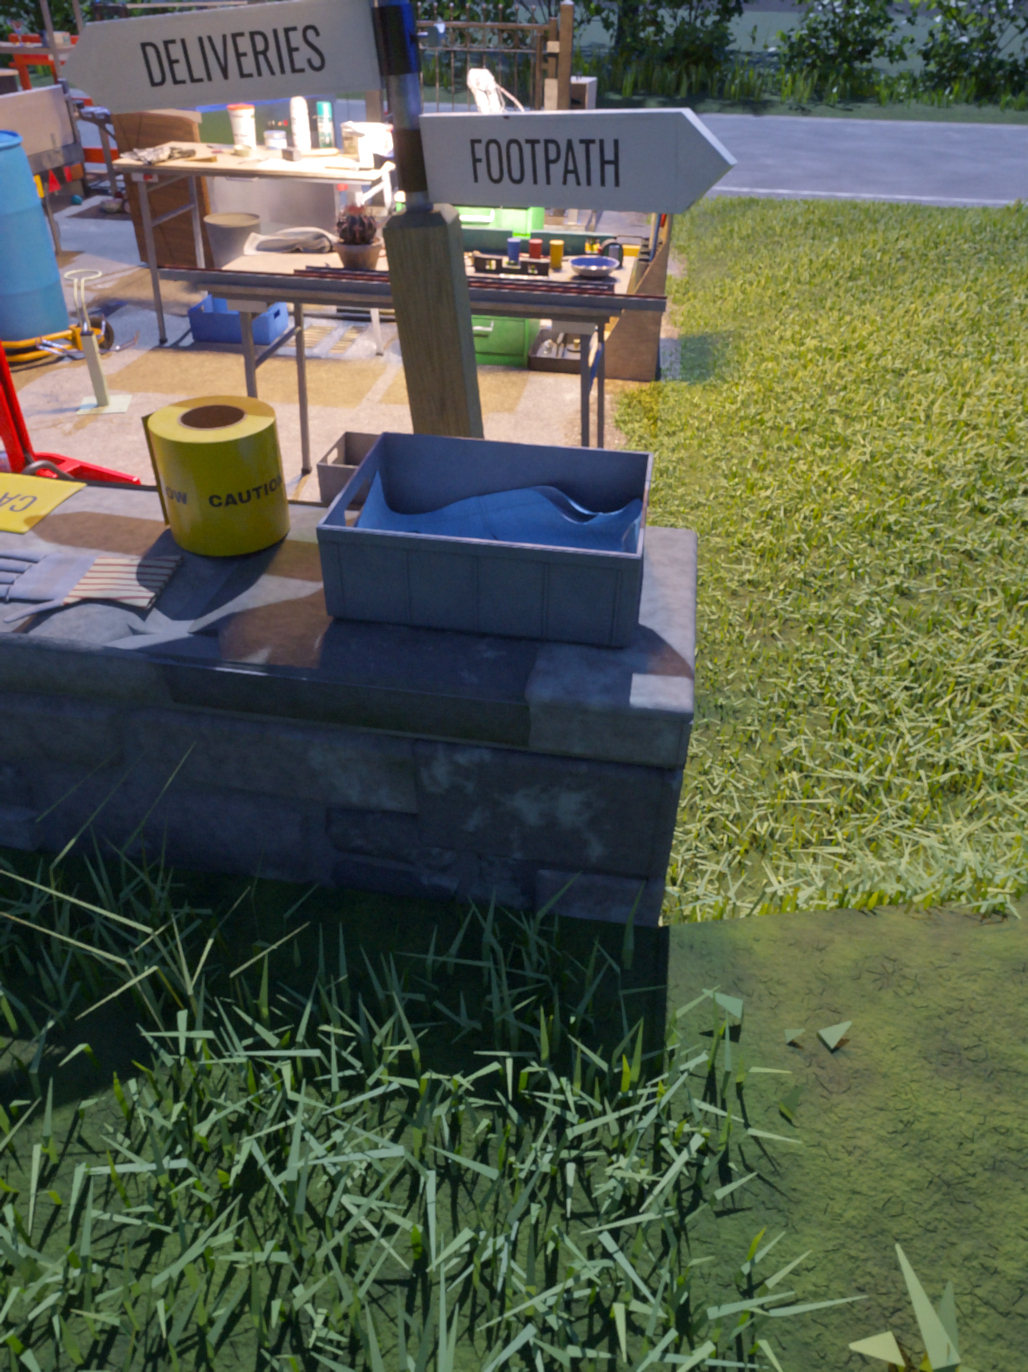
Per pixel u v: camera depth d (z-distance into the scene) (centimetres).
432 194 125.5
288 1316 82.5
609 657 103.1
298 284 268.2
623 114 104.8
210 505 114.8
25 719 112.9
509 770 104.5
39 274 430.9
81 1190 91.7
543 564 98.7
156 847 123.2
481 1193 91.0
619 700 97.3
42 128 559.4
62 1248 87.5
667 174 105.2
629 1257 86.1
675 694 98.1
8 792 121.8
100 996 109.1
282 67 120.9
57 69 702.1
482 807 108.5
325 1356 80.2
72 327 447.6
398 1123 96.5
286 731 108.3
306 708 104.1
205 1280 84.9
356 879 120.9
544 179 114.5
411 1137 95.4
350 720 104.1
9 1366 80.0
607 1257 86.2
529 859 112.5
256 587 113.6
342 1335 81.4
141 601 109.0
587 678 100.0
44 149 563.1
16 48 698.7
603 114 106.1
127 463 363.8
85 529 124.3
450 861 116.4
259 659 103.9
